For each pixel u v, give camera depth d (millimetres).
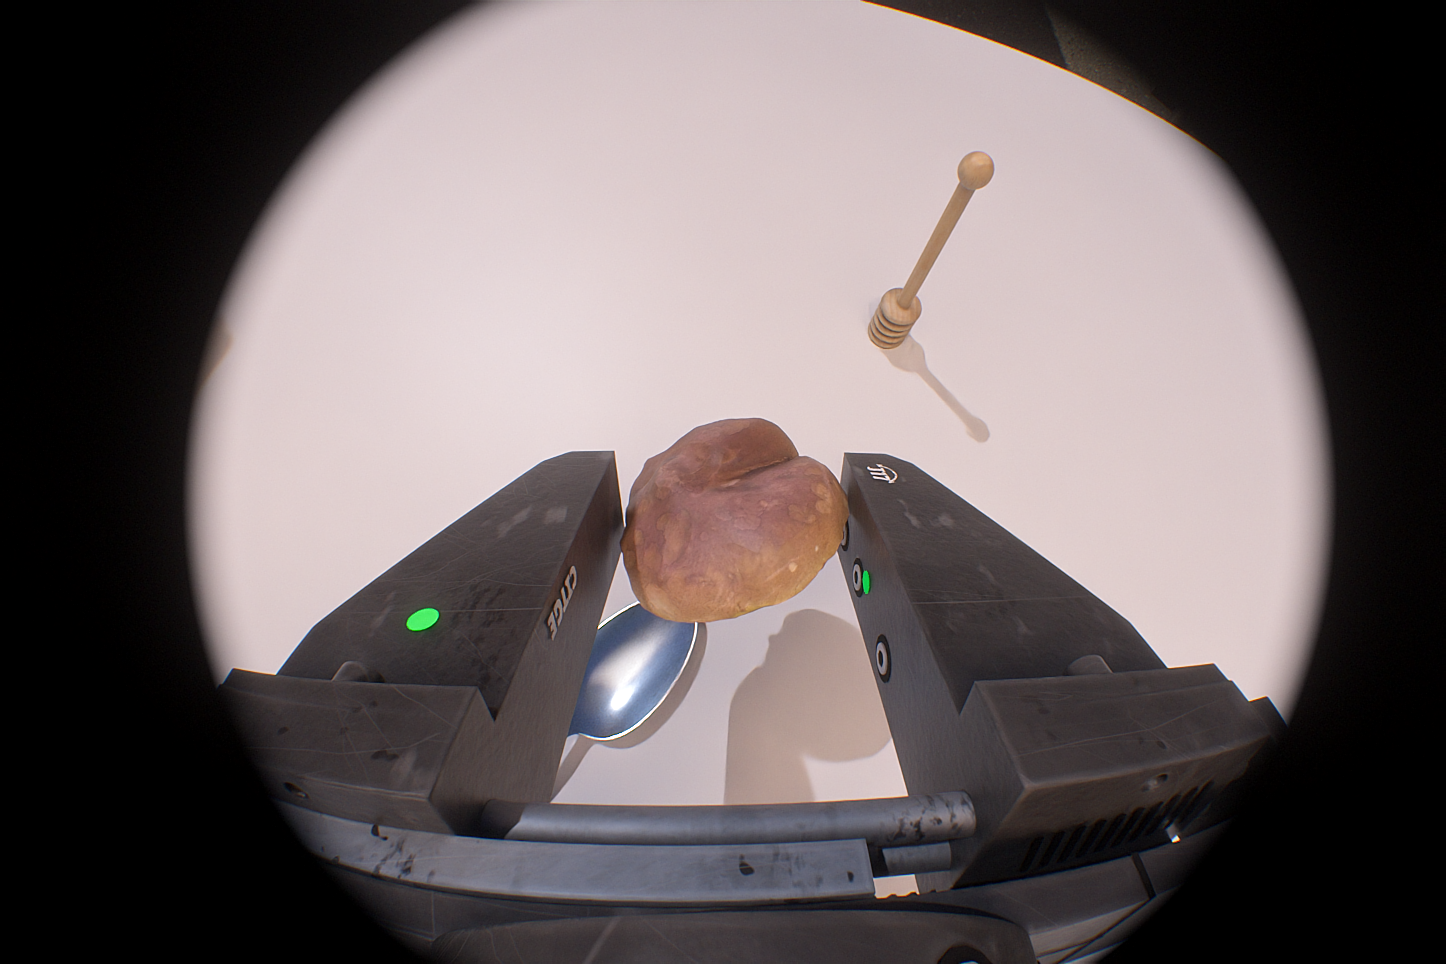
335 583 209
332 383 231
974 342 261
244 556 208
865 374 252
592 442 234
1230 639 234
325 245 249
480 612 69
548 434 233
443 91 282
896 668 80
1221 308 285
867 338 257
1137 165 310
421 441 228
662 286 255
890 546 86
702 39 305
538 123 277
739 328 253
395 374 234
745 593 99
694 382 244
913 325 261
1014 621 71
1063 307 272
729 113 288
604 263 256
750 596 99
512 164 269
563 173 269
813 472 111
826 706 214
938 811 52
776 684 215
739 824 50
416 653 62
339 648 61
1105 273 281
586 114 281
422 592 72
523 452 230
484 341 242
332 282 244
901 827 51
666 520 107
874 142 291
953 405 252
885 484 105
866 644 98
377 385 232
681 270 258
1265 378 276
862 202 278
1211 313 283
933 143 295
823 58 307
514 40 297
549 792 70
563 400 237
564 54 294
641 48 299
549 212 262
